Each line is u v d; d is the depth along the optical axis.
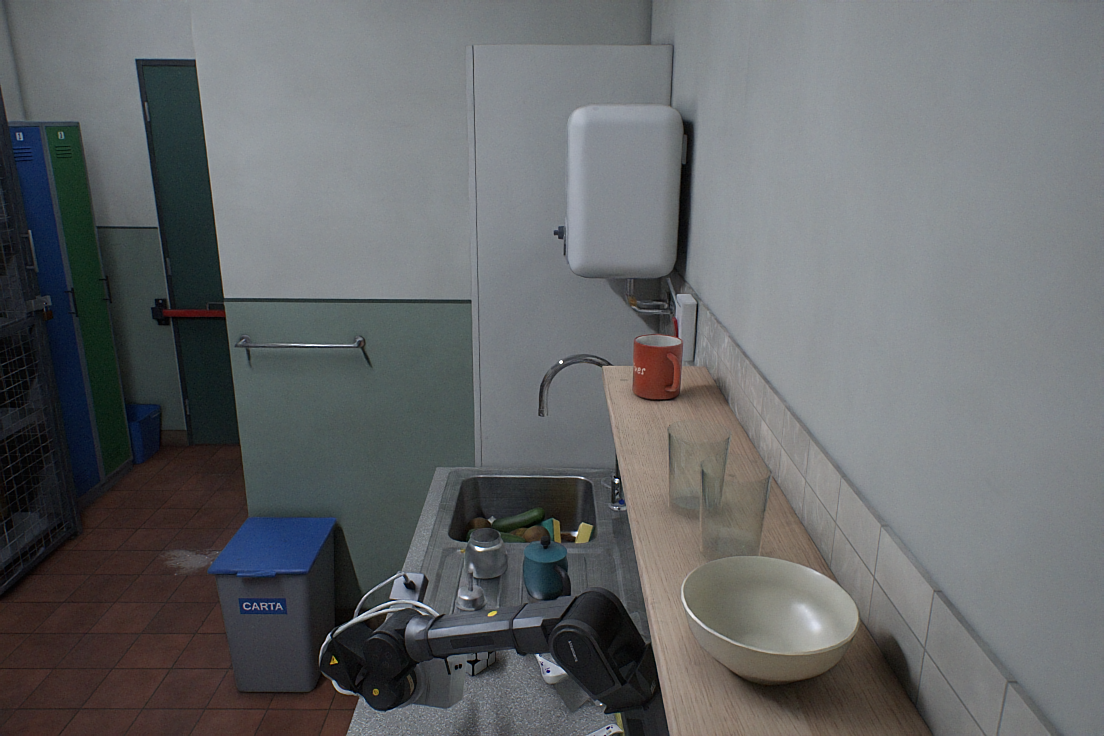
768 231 1.088
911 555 0.651
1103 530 0.429
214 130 2.524
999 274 0.528
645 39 2.436
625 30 2.429
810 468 0.886
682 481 1.015
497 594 1.673
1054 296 0.471
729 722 0.611
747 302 1.201
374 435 2.816
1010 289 0.515
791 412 0.965
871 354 0.735
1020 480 0.503
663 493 0.982
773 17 1.074
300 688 2.712
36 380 3.439
